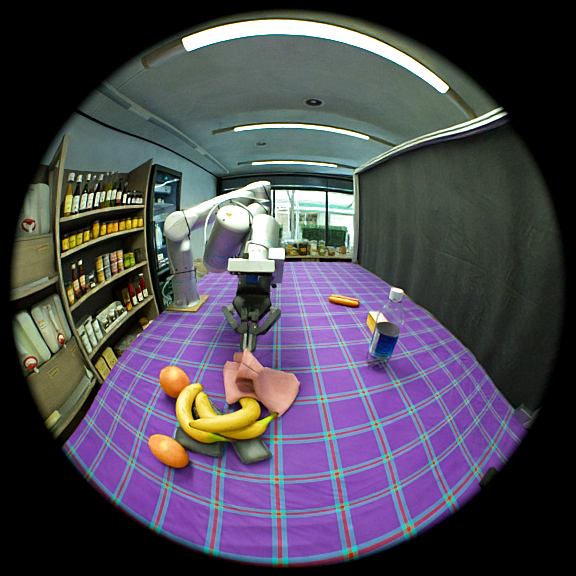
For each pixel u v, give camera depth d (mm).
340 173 3519
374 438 216
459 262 458
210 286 1031
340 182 3845
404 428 213
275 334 592
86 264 568
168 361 412
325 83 514
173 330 569
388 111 698
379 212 1142
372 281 1135
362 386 364
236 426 203
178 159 1776
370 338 551
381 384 358
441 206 508
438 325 567
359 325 633
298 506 74
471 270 385
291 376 384
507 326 137
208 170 2929
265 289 378
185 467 121
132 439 106
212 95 560
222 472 144
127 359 358
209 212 630
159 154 1257
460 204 369
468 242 381
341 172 3426
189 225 594
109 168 476
